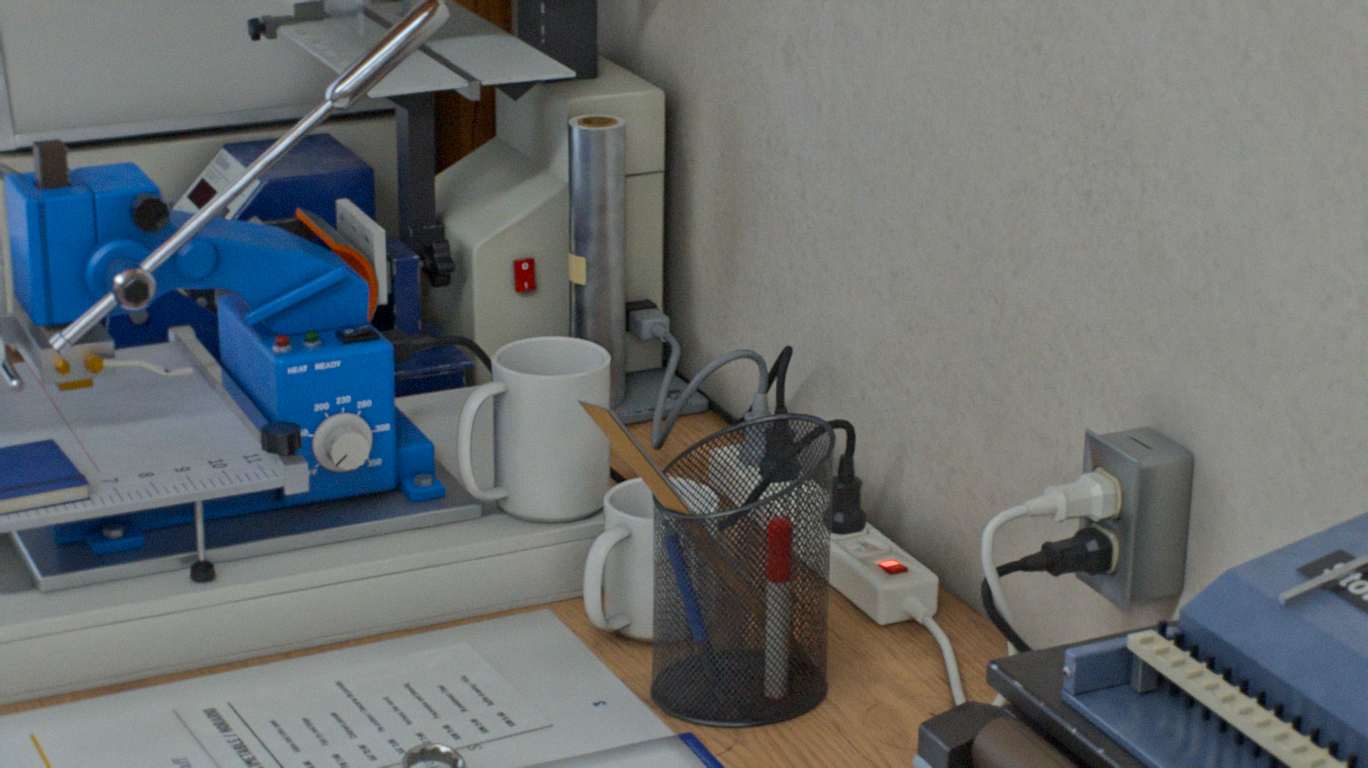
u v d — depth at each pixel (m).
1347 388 1.530
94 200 1.836
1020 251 1.836
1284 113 1.547
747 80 2.189
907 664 1.871
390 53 1.844
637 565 1.874
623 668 1.860
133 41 2.418
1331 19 1.496
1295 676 1.342
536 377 1.906
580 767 1.724
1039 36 1.775
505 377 1.919
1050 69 1.769
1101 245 1.743
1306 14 1.516
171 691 1.820
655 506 1.765
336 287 1.933
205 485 1.823
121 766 1.721
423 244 2.289
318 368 1.900
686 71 2.296
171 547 1.874
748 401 2.276
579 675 1.849
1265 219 1.578
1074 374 1.795
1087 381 1.781
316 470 1.926
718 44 2.230
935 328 1.960
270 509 1.935
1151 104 1.668
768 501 1.725
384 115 2.510
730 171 2.244
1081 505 1.673
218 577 1.857
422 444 1.972
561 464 1.930
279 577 1.858
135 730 1.767
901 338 2.010
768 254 2.199
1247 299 1.605
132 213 1.833
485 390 1.913
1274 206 1.568
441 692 1.820
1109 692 1.403
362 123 2.490
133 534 1.871
